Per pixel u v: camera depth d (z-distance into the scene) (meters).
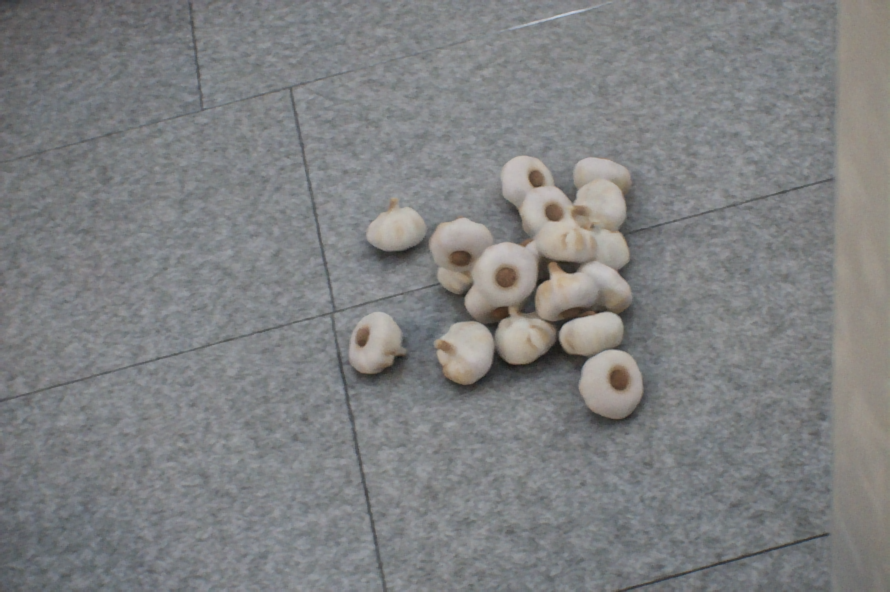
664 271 1.436
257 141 1.706
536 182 1.511
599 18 1.769
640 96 1.645
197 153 1.709
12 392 1.470
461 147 1.633
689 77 1.655
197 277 1.549
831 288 1.382
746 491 1.230
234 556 1.272
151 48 1.892
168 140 1.738
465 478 1.291
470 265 1.396
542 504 1.257
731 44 1.686
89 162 1.733
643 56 1.698
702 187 1.516
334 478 1.317
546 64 1.719
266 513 1.301
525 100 1.675
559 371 1.364
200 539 1.292
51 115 1.819
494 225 1.529
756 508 1.216
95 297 1.554
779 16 1.710
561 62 1.717
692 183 1.524
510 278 1.336
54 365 1.488
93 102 1.824
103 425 1.414
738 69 1.650
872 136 0.475
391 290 1.483
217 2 1.946
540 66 1.718
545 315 1.347
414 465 1.312
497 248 1.341
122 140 1.754
